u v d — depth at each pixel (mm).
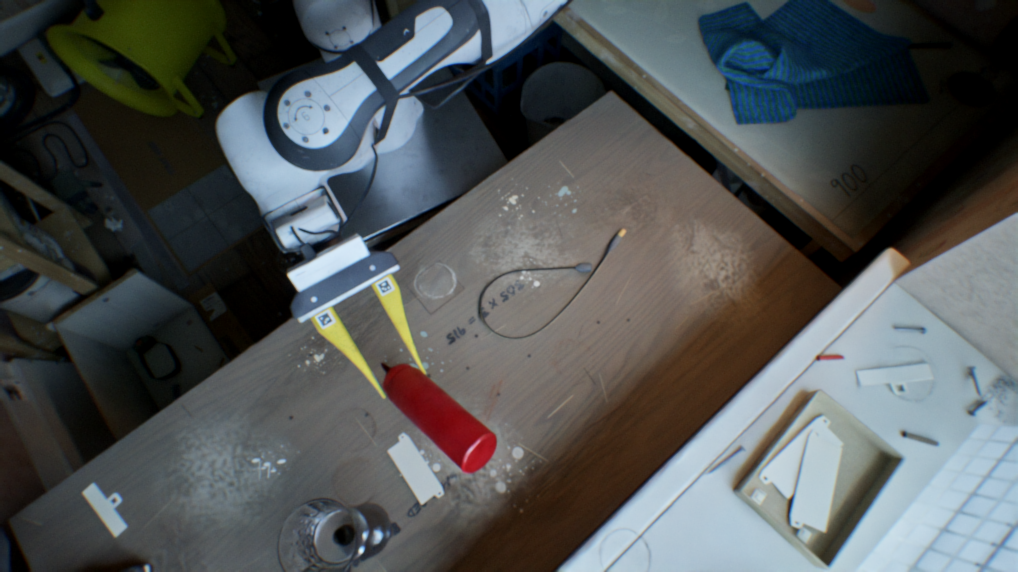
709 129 985
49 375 1449
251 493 756
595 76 1736
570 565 541
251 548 730
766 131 982
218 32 1924
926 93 1008
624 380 813
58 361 1499
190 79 2054
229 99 2019
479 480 761
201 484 761
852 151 965
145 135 1954
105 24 1635
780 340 836
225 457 774
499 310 856
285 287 1735
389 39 538
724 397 803
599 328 844
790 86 1016
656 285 871
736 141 974
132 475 765
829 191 935
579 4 1102
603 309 856
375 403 802
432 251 895
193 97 1892
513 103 1989
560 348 832
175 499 753
